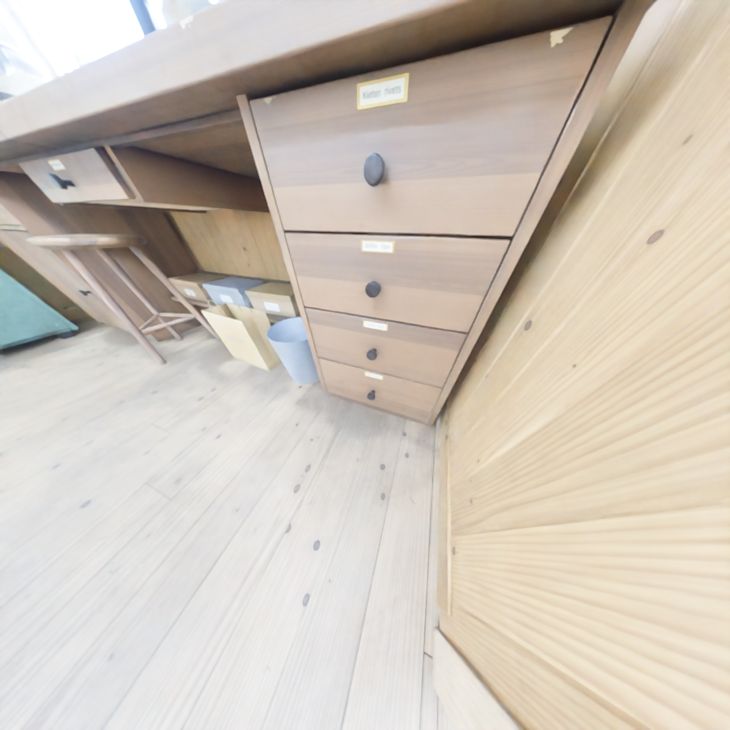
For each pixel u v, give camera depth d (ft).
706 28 0.496
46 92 1.053
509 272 0.942
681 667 0.310
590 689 0.422
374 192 0.923
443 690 0.913
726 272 0.363
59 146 1.495
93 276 2.472
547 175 0.706
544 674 0.514
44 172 1.692
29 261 3.205
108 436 2.215
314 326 1.725
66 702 0.987
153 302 3.756
